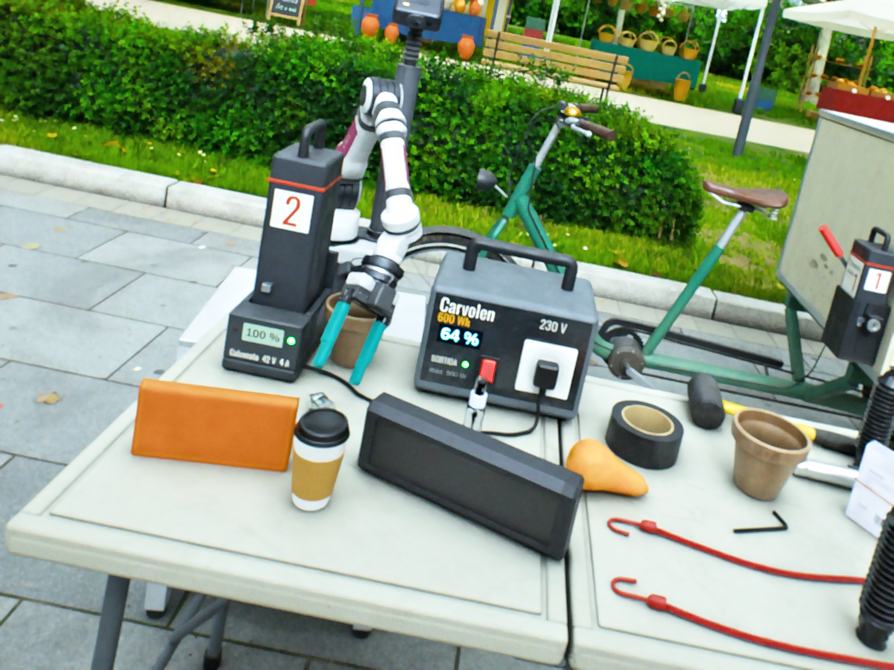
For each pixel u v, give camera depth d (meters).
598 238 4.535
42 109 4.598
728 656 0.799
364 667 1.512
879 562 0.836
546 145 2.396
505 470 0.887
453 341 1.162
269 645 1.517
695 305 3.864
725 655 0.800
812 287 2.567
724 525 1.014
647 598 0.842
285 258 1.160
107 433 0.946
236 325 1.126
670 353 3.352
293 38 4.561
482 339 1.160
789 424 1.133
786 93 26.013
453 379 1.174
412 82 1.567
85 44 4.583
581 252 4.170
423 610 0.776
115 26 4.600
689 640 0.805
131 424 0.978
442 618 0.774
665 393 1.362
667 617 0.831
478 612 0.785
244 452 0.929
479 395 1.055
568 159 4.594
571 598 0.835
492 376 1.159
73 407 2.136
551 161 4.591
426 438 0.924
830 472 1.158
